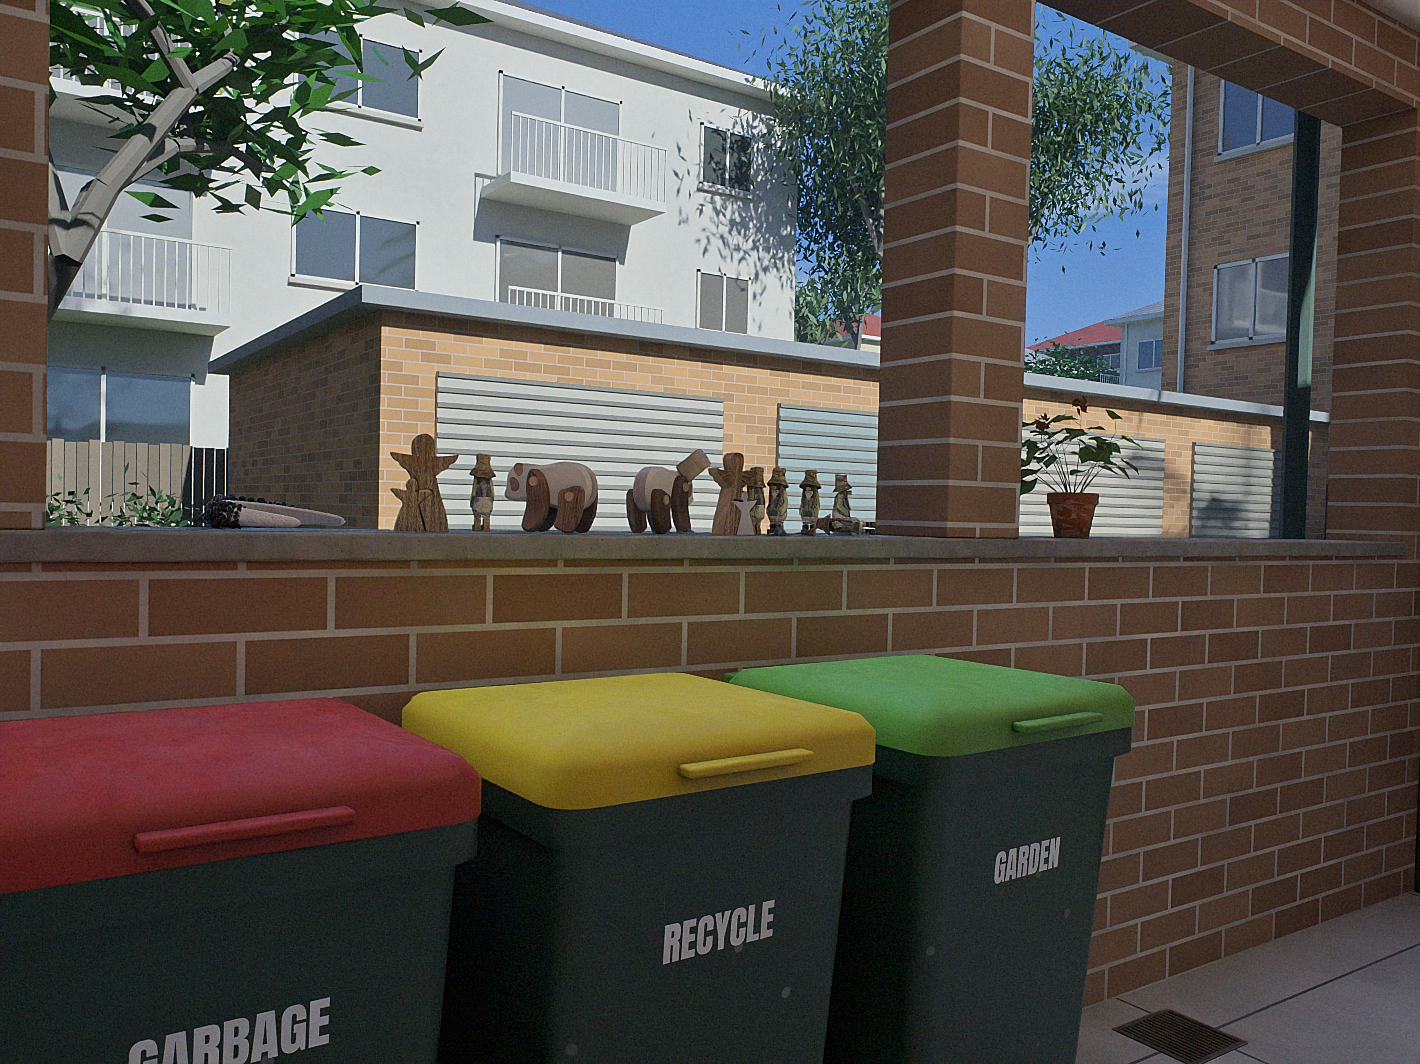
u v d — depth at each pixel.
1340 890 3.252
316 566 1.592
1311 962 2.919
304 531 1.608
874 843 1.590
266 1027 1.047
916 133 2.375
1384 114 3.397
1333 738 3.198
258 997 1.040
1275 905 3.057
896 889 1.560
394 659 1.660
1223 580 2.861
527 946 1.269
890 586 2.214
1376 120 3.438
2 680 1.385
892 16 2.438
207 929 1.006
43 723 1.214
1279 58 3.008
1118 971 2.674
